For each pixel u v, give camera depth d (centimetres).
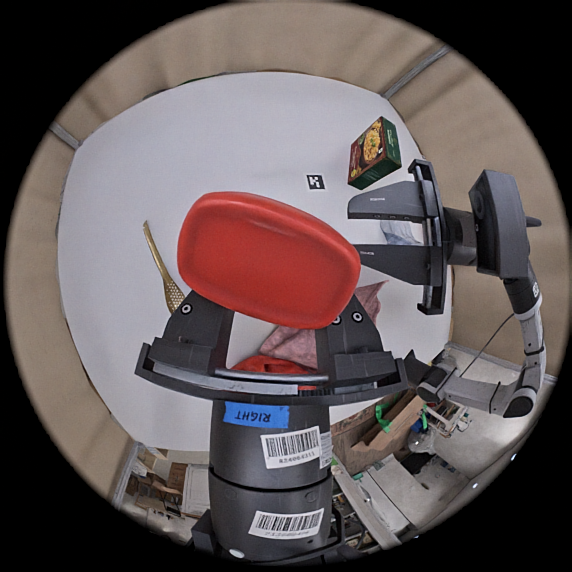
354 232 33.4
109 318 22.7
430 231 12.0
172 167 24.1
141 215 23.6
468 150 20.2
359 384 8.6
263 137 27.7
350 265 6.6
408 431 199.4
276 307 7.3
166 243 25.5
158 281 25.6
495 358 23.0
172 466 94.4
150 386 25.5
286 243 6.3
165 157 23.3
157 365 6.6
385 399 159.9
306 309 7.3
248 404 5.1
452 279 137.6
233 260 6.4
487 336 30.2
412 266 12.5
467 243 8.9
